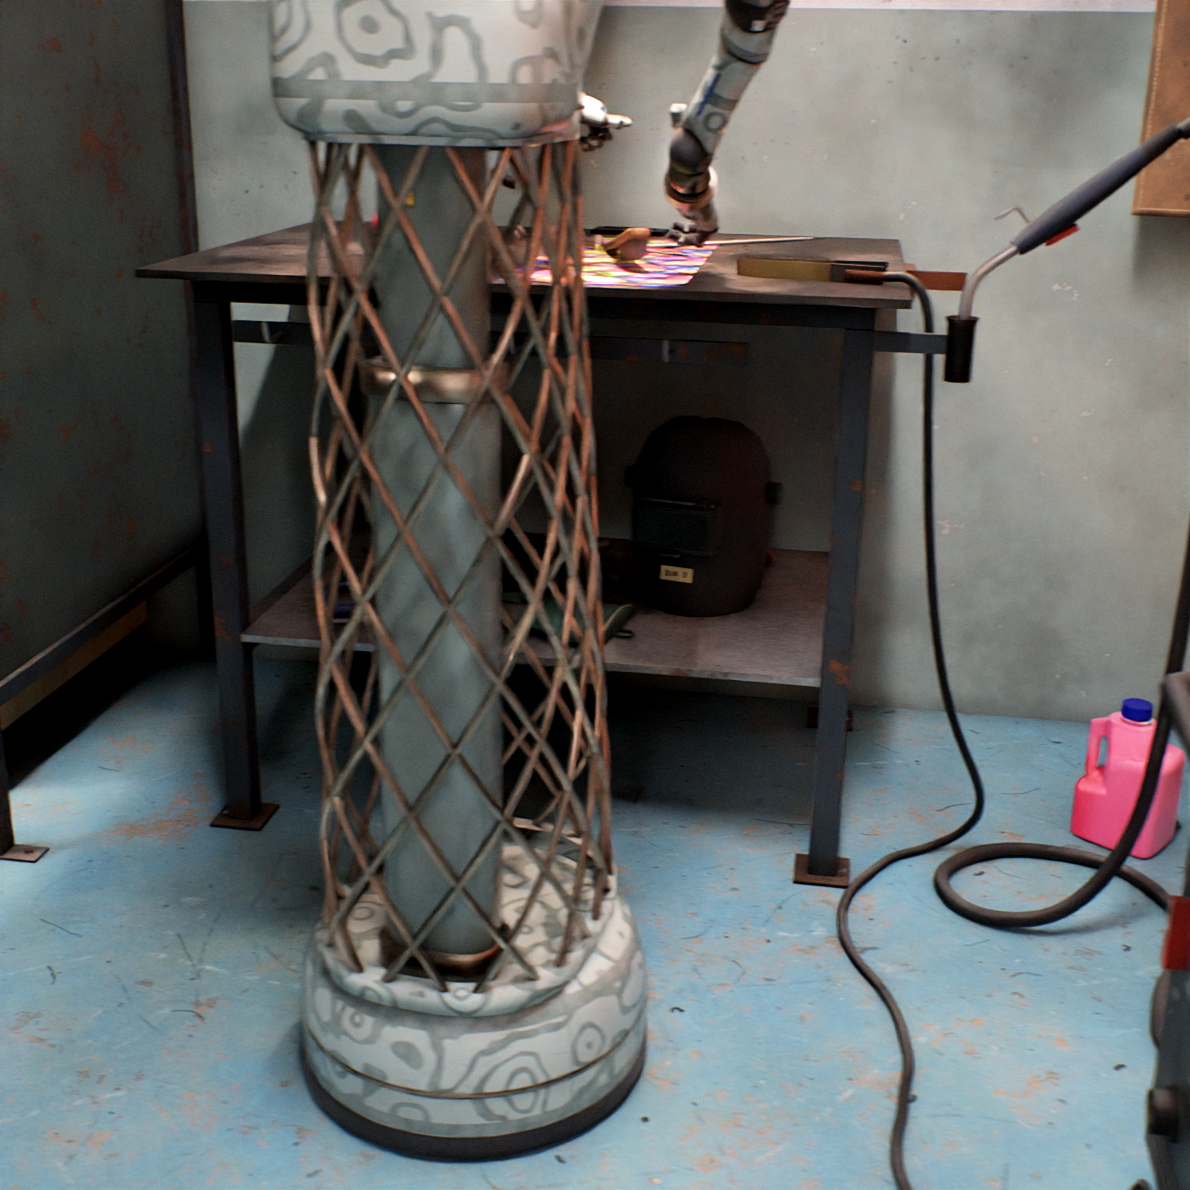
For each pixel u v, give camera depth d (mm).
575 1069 1584
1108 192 1800
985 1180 1562
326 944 1600
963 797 2390
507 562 1388
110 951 1936
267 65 2555
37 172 2155
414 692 1427
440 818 1519
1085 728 2652
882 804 2363
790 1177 1561
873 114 2421
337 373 2597
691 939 1986
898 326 2517
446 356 1383
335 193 2603
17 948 1939
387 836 1551
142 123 2461
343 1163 1570
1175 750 2224
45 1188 1527
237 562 2142
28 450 2180
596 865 1666
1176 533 2547
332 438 1499
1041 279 2457
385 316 1392
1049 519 2574
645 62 2454
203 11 2544
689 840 2241
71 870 2128
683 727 2627
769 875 2148
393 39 1231
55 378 2241
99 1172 1551
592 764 1612
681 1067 1730
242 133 2597
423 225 1351
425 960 1514
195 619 2901
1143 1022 1828
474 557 1432
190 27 2556
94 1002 1830
